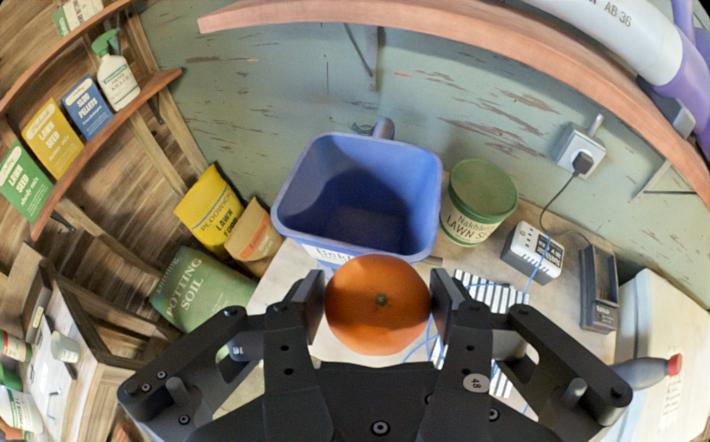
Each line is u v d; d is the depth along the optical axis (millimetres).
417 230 310
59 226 501
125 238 843
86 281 658
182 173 1076
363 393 51
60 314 331
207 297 857
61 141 338
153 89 530
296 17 155
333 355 388
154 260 1041
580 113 319
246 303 869
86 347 304
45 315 304
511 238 445
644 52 69
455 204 416
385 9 130
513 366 72
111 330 739
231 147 931
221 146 953
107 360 357
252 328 84
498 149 494
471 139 509
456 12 117
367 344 105
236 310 84
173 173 933
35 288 321
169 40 529
